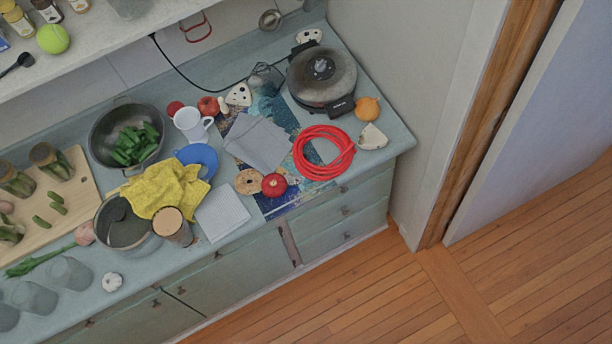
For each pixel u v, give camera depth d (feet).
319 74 4.847
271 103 5.199
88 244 4.606
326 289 7.008
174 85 5.349
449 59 3.626
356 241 7.221
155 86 5.225
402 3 3.882
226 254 5.236
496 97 3.601
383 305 6.823
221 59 5.373
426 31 3.743
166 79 5.219
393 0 3.999
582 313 6.490
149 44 4.788
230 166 4.919
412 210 6.267
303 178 4.768
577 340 6.352
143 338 6.105
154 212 4.375
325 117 5.052
